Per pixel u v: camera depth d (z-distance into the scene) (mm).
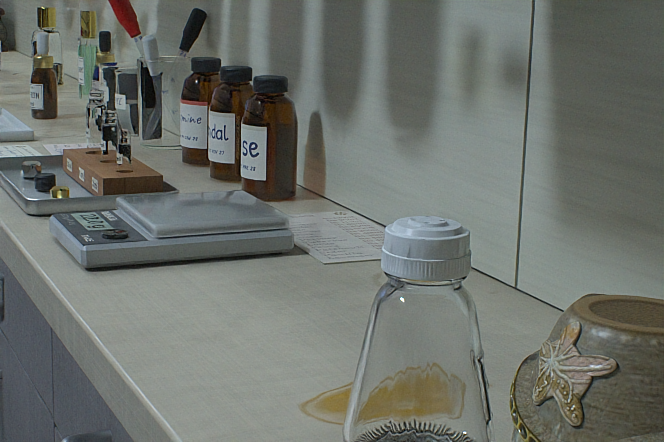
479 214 822
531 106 757
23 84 1817
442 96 857
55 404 980
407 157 911
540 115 749
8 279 1150
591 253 710
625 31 669
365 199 982
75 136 1351
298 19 1083
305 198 1054
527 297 771
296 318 714
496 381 619
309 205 1026
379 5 937
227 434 543
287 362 638
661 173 649
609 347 440
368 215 979
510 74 776
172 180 1117
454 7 834
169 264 826
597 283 707
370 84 960
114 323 695
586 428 439
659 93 646
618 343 439
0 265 1188
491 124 801
